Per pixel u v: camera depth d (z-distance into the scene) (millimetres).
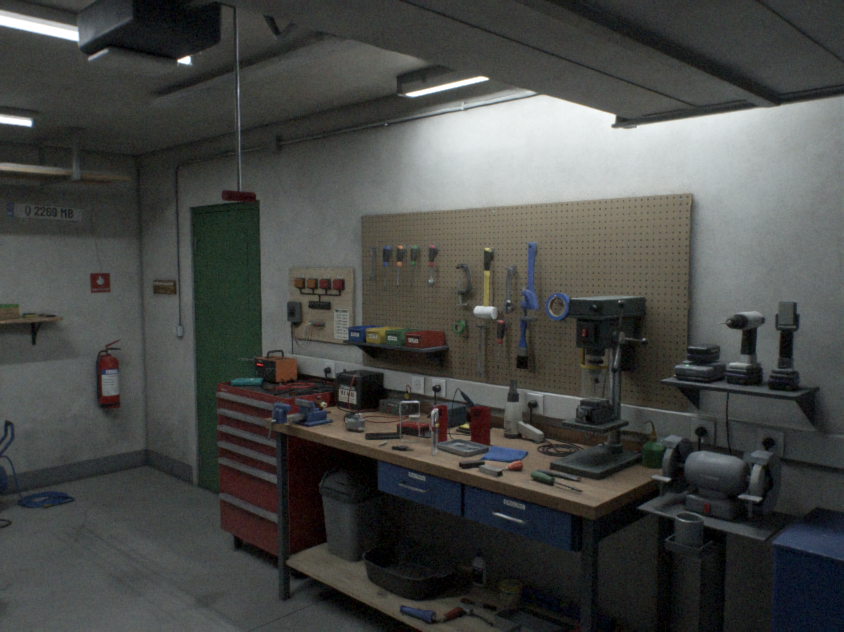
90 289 5484
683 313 2638
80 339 5450
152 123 4385
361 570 3403
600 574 2971
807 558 1953
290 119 4274
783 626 2006
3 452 4764
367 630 3238
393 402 3570
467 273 3298
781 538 2033
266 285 4548
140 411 5815
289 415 3308
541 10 1183
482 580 3220
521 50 1479
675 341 2665
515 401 3073
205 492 5188
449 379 3439
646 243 2724
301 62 2820
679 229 2631
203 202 5033
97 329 5537
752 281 2485
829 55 1518
